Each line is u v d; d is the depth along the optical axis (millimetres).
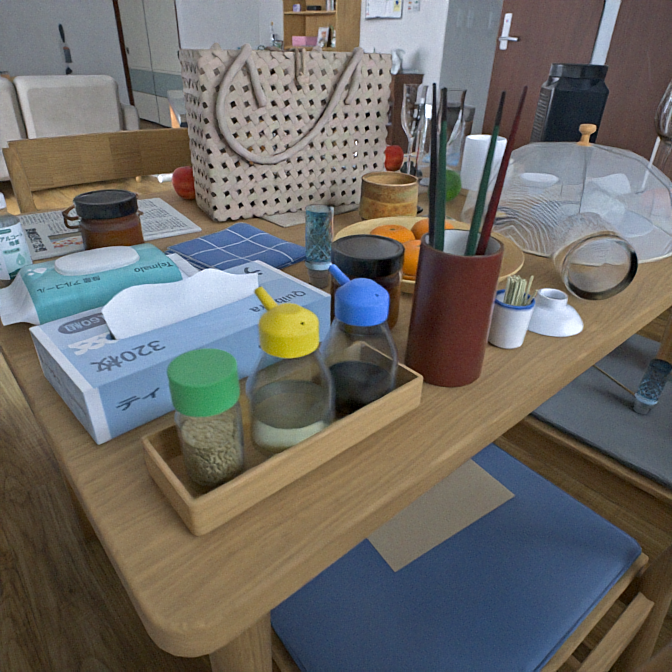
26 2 5547
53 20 5765
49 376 409
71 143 1003
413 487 343
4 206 539
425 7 3962
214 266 616
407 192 728
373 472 342
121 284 508
